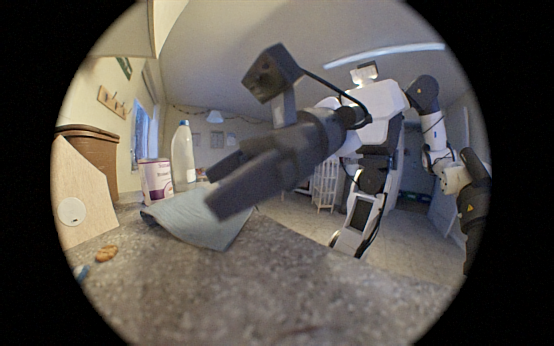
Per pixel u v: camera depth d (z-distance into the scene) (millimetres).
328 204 1849
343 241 381
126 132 406
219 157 2727
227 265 82
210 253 94
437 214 702
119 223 83
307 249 106
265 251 105
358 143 172
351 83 1195
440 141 131
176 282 51
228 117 2696
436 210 758
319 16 355
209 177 134
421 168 1698
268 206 2267
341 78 1152
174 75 930
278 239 126
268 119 3456
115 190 140
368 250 307
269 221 168
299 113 133
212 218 156
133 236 76
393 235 949
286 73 79
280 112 116
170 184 196
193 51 663
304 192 2804
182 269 65
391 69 608
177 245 92
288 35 615
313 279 68
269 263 89
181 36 423
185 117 1956
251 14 382
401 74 584
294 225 1575
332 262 83
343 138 144
